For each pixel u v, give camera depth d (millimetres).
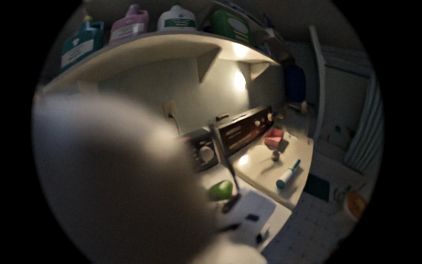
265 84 1052
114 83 323
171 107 559
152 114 513
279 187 328
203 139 515
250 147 659
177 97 567
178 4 166
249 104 951
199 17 342
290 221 488
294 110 1319
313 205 449
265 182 389
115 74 304
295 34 634
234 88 786
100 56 92
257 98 1010
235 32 343
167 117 564
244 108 922
